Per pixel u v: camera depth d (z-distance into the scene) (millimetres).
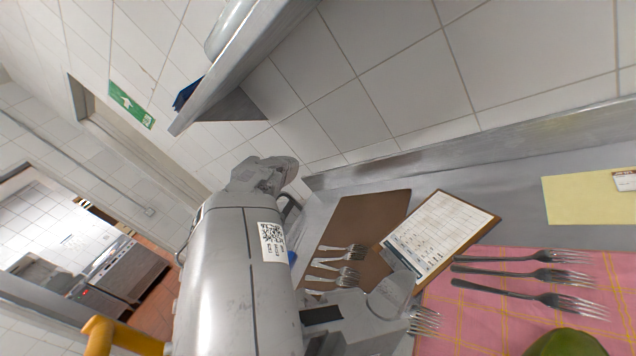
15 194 3643
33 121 1926
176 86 950
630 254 321
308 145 860
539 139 487
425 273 470
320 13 512
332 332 91
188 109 548
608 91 403
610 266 325
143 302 3952
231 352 62
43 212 3812
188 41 741
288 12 323
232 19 446
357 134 719
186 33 721
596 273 328
